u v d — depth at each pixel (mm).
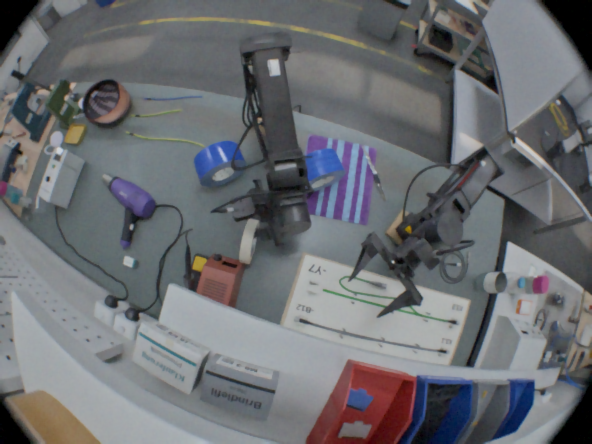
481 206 792
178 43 1934
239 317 370
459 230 428
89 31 2111
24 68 1838
